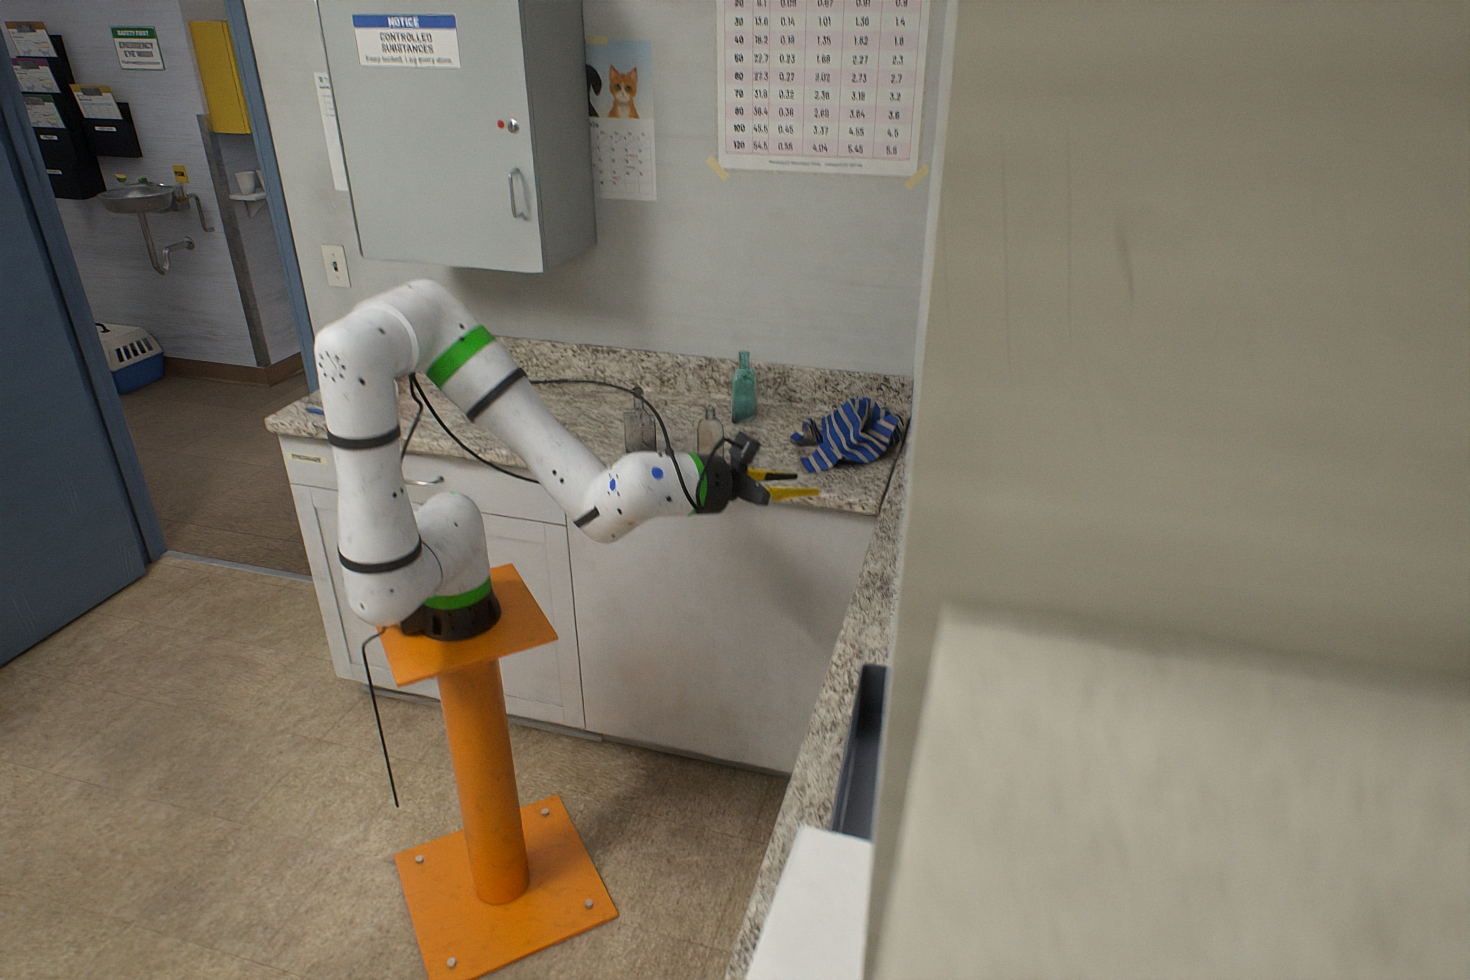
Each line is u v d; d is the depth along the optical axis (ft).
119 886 7.161
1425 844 0.556
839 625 6.909
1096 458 0.680
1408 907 0.518
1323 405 0.622
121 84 14.403
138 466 10.891
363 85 6.570
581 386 8.060
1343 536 0.655
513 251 6.809
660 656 7.530
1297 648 0.701
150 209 14.165
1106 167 0.596
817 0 6.397
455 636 5.788
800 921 2.545
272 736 8.604
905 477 6.551
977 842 0.558
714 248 7.376
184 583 10.829
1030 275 0.638
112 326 16.212
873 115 6.617
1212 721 0.650
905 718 0.832
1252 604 0.696
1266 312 0.607
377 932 6.811
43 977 6.499
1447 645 0.668
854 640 4.904
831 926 2.531
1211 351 0.626
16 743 8.522
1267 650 0.708
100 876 7.241
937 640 0.787
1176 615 0.717
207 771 8.217
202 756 8.378
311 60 7.634
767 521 6.690
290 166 8.121
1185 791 0.593
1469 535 0.632
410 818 7.751
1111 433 0.669
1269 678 0.691
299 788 8.042
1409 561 0.650
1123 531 0.699
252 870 7.291
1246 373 0.626
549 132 6.628
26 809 7.834
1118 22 0.560
